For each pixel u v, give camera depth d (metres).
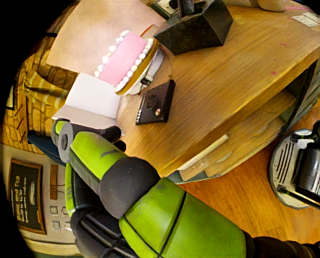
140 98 0.271
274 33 0.087
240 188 0.891
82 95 0.254
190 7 0.104
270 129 0.523
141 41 0.180
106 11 0.118
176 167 0.202
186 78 0.183
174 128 0.180
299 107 0.292
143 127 0.235
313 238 0.338
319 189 0.347
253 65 0.115
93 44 0.226
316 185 0.369
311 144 0.374
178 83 0.193
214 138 0.165
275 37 0.088
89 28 0.145
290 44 0.074
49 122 0.416
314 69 0.108
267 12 0.079
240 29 0.126
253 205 0.796
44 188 0.412
